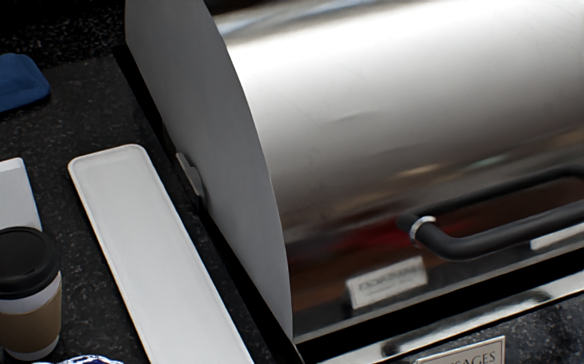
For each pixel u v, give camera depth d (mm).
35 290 751
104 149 1003
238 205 857
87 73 1085
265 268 832
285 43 787
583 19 861
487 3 843
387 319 864
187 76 899
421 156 802
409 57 808
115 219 929
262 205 795
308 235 776
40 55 1103
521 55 836
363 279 811
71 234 921
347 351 839
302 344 841
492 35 833
